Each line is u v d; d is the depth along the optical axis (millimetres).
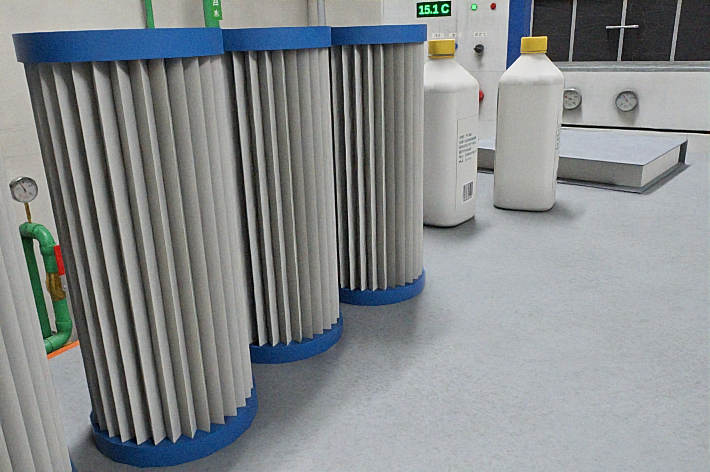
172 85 314
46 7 2418
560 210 845
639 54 2189
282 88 414
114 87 301
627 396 418
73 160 311
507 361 467
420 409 411
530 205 838
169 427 363
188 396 361
